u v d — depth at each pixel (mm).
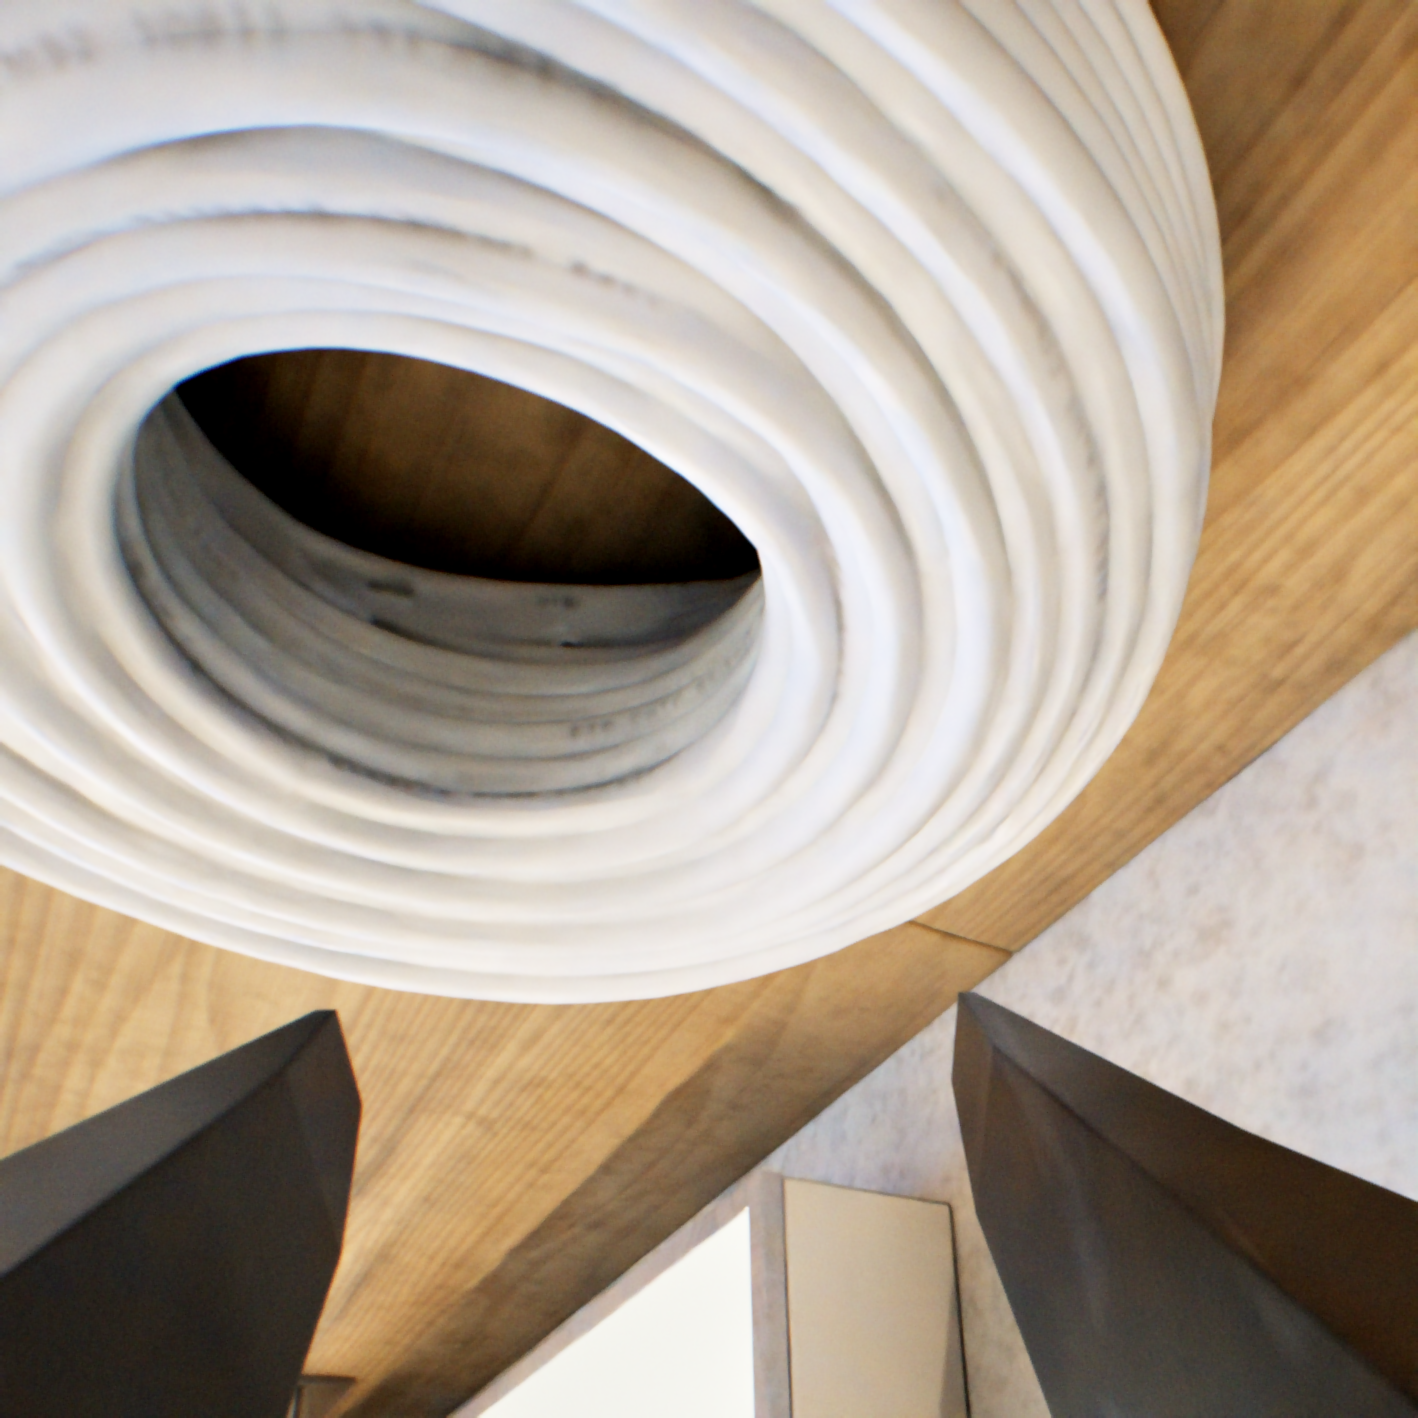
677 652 198
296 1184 100
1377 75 163
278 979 307
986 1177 116
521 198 114
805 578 154
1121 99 125
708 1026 347
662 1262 343
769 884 202
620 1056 356
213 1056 333
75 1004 307
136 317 119
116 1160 81
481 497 201
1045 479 141
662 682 195
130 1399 79
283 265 115
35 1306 70
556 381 131
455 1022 332
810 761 182
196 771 165
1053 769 186
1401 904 241
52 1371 71
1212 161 170
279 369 180
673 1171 425
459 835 186
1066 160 112
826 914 207
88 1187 77
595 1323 373
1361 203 177
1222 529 222
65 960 292
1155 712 260
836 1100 395
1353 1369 65
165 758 162
